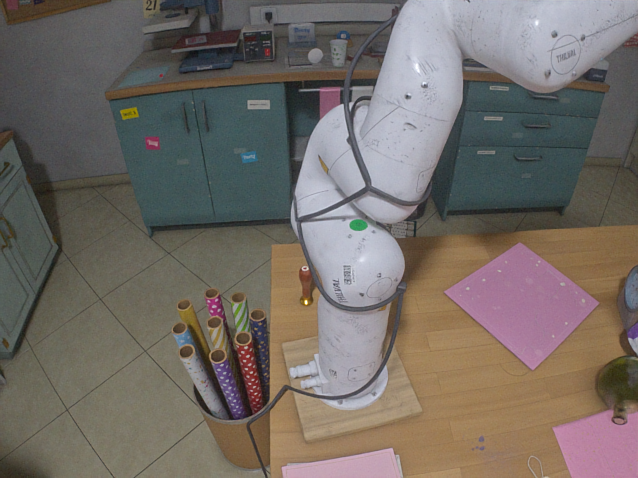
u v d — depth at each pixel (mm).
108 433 1485
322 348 599
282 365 724
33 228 1922
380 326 546
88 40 2148
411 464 583
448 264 899
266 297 2035
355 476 553
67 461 1371
